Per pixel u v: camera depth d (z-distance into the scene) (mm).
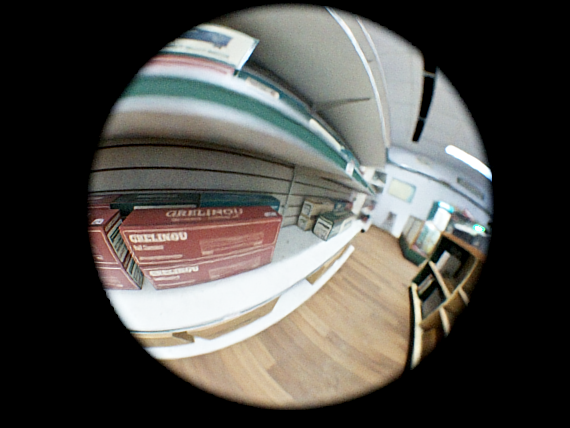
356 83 202
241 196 392
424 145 1458
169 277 141
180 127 100
